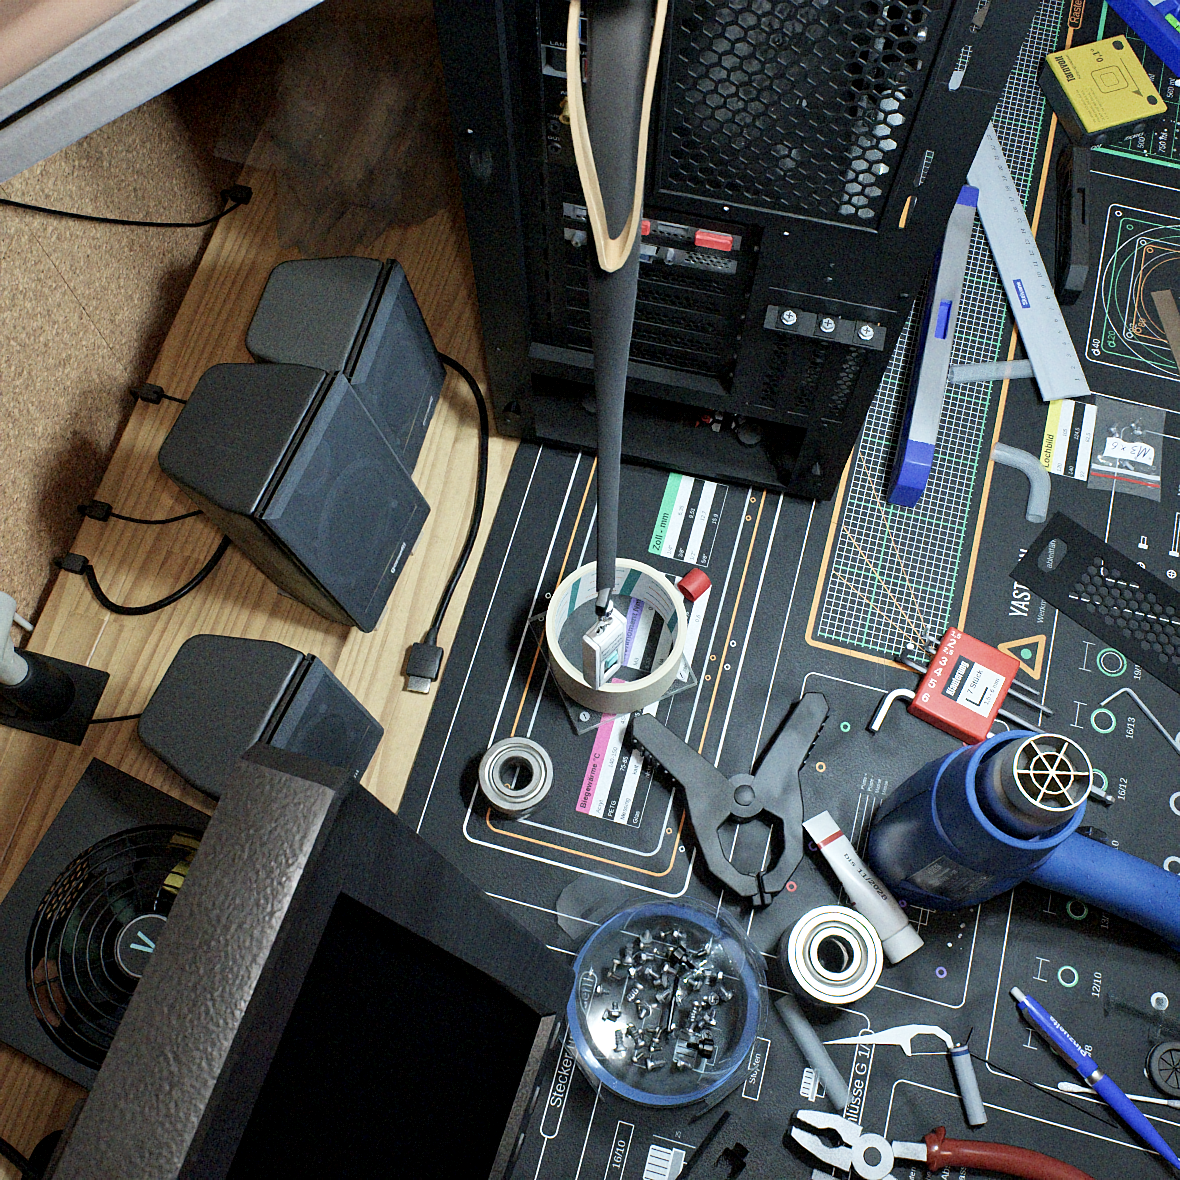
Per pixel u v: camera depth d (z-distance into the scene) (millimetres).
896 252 597
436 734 816
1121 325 923
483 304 721
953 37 475
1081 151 934
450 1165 450
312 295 762
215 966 231
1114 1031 755
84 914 695
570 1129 735
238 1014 228
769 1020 756
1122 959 769
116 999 755
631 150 240
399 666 835
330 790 242
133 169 845
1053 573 855
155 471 883
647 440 867
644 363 761
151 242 892
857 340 651
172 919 235
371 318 751
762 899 764
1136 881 704
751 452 864
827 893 782
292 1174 289
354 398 711
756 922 776
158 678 831
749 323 679
